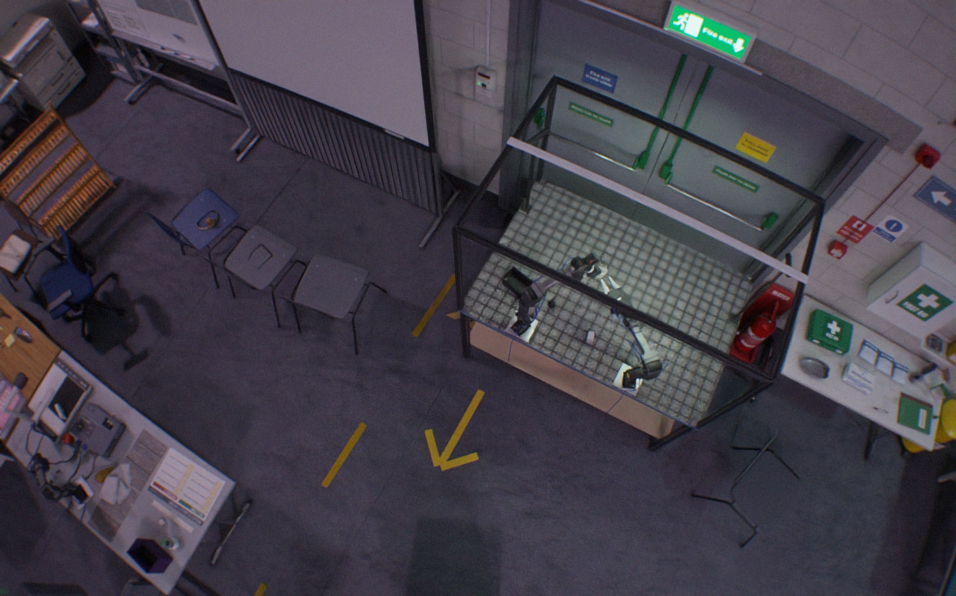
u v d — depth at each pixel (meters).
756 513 3.316
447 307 4.383
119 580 3.517
